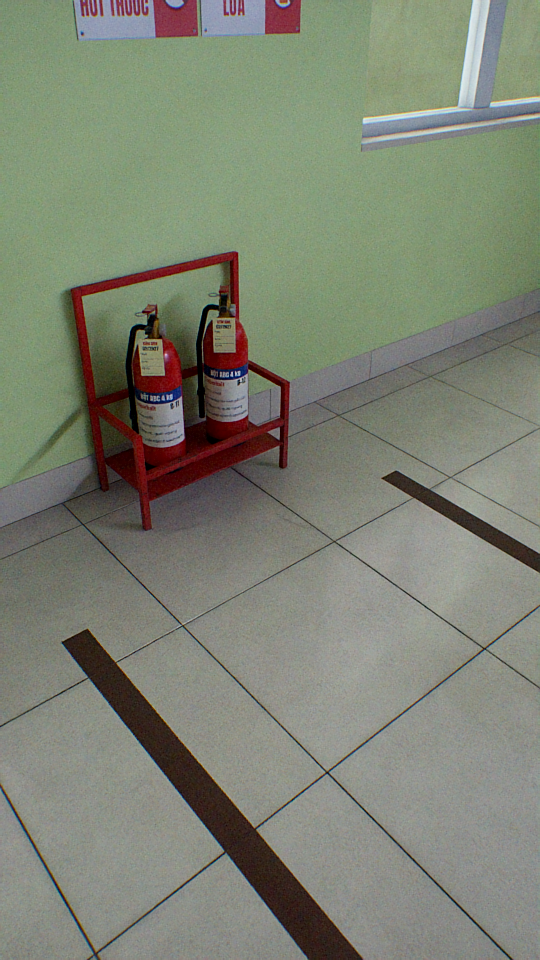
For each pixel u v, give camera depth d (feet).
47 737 4.752
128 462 6.892
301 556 6.292
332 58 6.632
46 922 3.817
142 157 5.873
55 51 5.100
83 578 6.023
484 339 10.239
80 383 6.451
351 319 8.432
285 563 6.213
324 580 6.042
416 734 4.808
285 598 5.858
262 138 6.532
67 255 5.835
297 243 7.366
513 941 3.771
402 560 6.266
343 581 6.035
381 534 6.560
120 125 5.638
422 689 5.116
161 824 4.270
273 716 4.913
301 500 6.978
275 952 3.712
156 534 6.517
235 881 4.004
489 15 8.017
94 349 6.387
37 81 5.112
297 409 8.475
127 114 5.634
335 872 4.052
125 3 5.248
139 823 4.273
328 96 6.794
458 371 9.373
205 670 5.233
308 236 7.420
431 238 8.713
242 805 4.375
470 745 4.743
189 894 3.944
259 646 5.429
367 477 7.322
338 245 7.755
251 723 4.862
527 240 10.089
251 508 6.860
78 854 4.116
